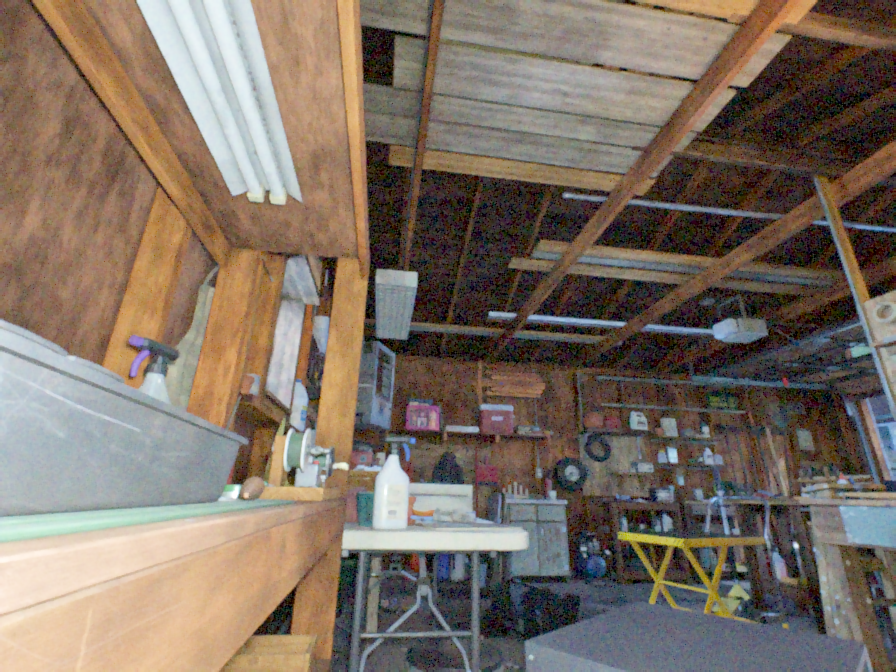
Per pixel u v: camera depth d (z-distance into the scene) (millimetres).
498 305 4903
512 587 2843
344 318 1180
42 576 99
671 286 4729
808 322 5282
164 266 1021
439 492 2017
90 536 129
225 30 571
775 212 3993
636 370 5913
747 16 1667
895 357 2036
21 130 692
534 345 5515
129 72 701
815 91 2867
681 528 4687
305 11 605
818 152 3386
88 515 160
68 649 110
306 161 881
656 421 5696
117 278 959
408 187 3597
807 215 2658
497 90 1997
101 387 166
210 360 1089
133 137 747
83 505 175
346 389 1114
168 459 238
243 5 551
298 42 647
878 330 2116
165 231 1051
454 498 2025
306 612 936
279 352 2472
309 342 2873
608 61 1852
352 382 1122
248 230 1120
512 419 5021
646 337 5440
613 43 1778
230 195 988
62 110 771
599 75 1915
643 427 5347
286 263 2084
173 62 624
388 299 3842
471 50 1821
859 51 2384
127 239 984
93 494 179
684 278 3650
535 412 5372
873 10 2207
